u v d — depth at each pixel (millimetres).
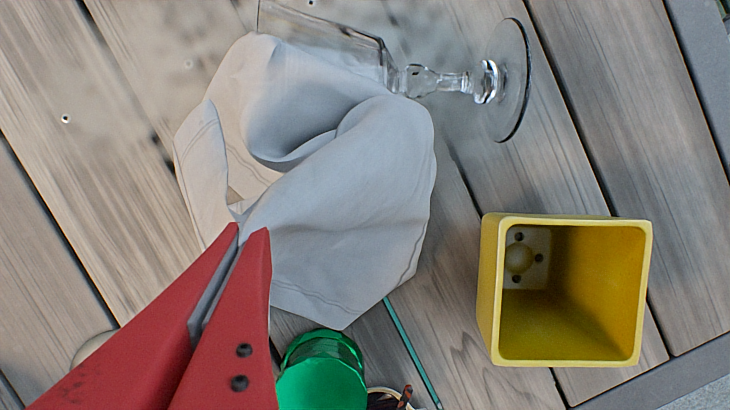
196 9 312
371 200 189
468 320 352
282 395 297
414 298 347
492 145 336
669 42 333
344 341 336
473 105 331
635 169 344
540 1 324
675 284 358
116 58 313
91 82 313
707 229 354
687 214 351
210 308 92
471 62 327
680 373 369
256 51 222
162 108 319
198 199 165
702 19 333
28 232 324
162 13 311
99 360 75
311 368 296
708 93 340
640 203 348
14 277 328
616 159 342
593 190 345
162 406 75
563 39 329
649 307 369
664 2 333
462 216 341
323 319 341
